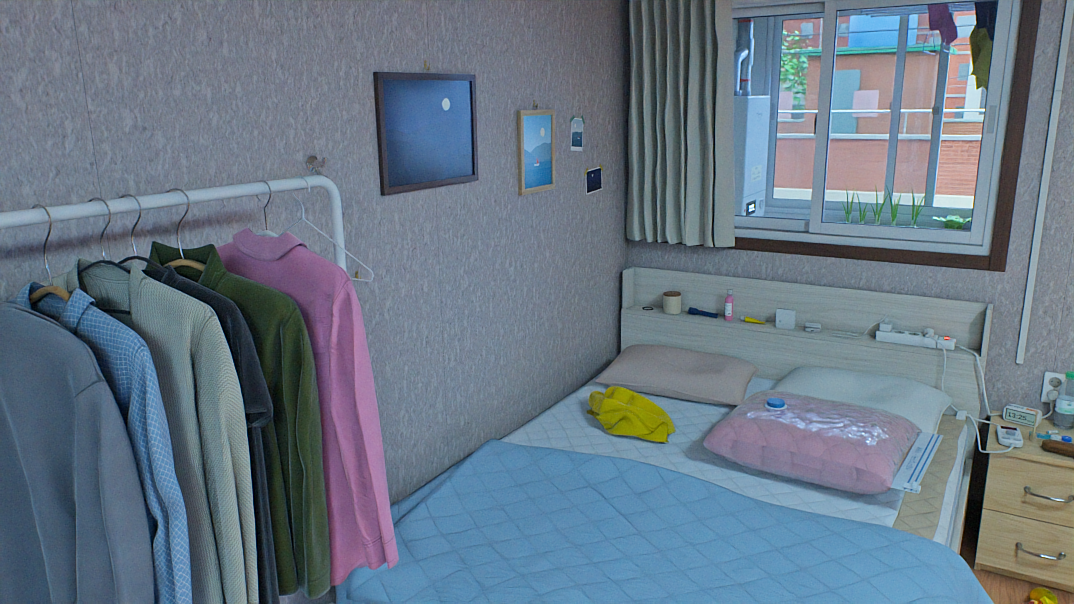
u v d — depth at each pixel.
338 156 2.104
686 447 2.737
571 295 3.321
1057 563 2.714
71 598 1.240
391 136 2.254
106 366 1.222
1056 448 2.659
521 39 2.781
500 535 2.142
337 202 1.774
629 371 3.212
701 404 3.116
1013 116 2.818
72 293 1.242
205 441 1.365
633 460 2.475
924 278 3.095
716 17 3.159
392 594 1.944
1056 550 2.707
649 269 3.691
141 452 1.213
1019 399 3.012
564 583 1.899
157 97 1.650
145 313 1.316
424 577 1.962
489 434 2.900
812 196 3.271
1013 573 2.826
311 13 1.972
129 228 1.631
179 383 1.326
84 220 1.551
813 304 3.324
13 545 1.257
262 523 1.460
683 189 3.439
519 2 2.745
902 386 2.859
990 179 2.922
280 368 1.489
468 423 2.774
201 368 1.323
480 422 2.839
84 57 1.515
